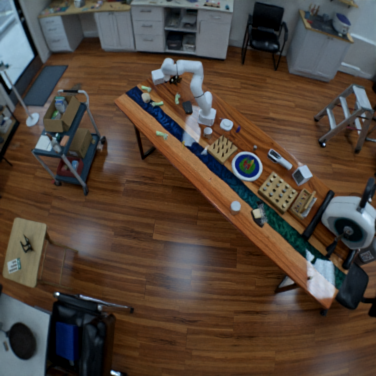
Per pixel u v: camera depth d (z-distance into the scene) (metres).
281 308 2.052
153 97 2.125
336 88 3.824
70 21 3.163
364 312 2.065
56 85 3.076
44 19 2.828
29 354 0.937
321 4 3.156
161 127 1.967
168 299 1.979
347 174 2.934
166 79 1.695
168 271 2.108
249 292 2.104
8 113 2.627
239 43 3.927
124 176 2.520
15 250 1.353
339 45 3.167
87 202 2.307
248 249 2.315
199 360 1.735
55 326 1.274
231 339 1.865
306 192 1.817
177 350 1.756
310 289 1.466
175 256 2.188
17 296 1.654
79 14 3.326
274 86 3.569
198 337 1.842
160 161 2.673
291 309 2.054
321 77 3.807
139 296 1.949
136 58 3.529
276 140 3.040
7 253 1.322
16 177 2.274
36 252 1.392
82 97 3.006
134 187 2.476
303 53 3.386
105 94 3.077
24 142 2.523
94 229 2.183
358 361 1.787
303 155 2.982
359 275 1.835
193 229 2.346
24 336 1.006
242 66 3.711
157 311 1.908
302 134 3.157
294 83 3.686
